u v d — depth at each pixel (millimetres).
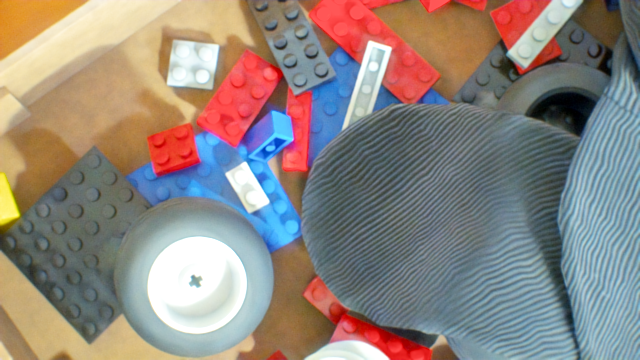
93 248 544
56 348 545
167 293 509
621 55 534
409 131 538
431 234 518
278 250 550
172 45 557
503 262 499
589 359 498
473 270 499
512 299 495
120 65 559
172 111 557
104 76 559
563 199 502
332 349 524
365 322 536
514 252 501
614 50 536
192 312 512
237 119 548
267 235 536
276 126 538
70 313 541
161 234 499
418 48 560
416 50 560
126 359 544
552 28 544
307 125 545
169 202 514
